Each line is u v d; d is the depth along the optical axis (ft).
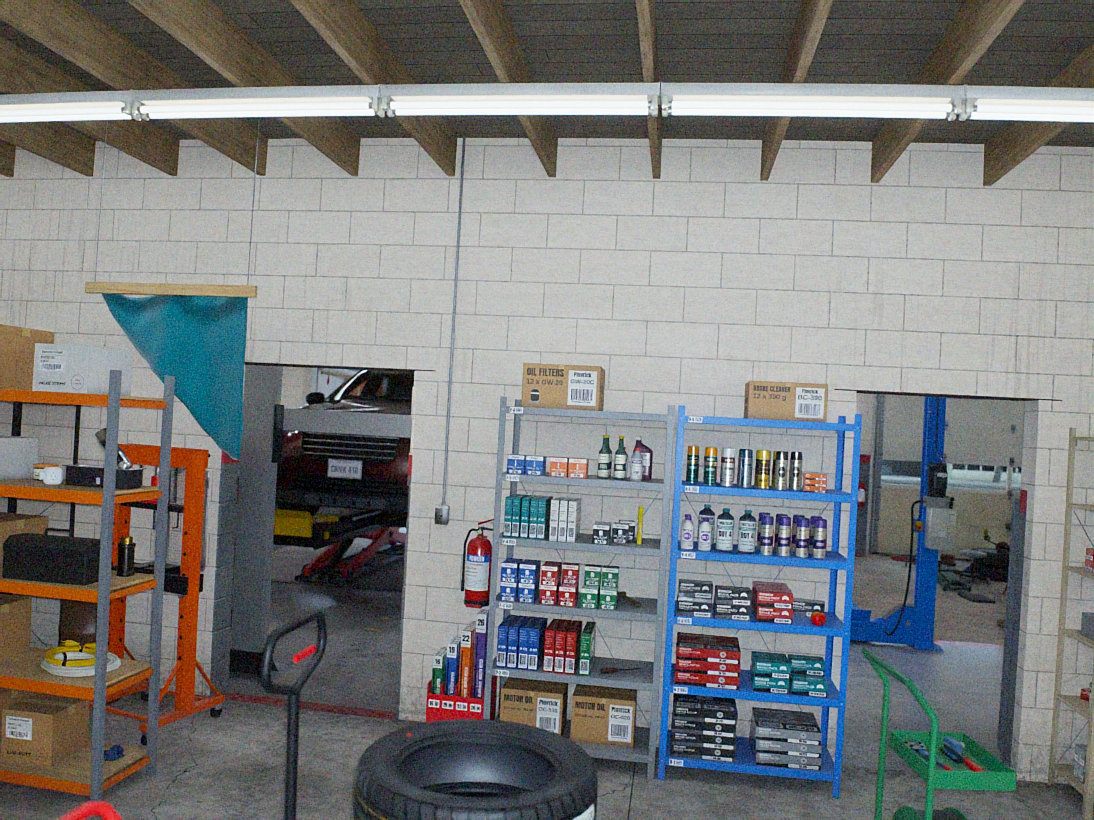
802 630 14.204
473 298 16.716
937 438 24.678
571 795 6.731
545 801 6.539
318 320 17.180
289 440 25.035
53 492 12.246
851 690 20.233
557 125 15.824
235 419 14.638
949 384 15.376
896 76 12.745
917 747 9.744
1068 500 14.884
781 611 14.339
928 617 24.706
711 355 16.019
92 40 12.032
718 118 14.990
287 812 8.066
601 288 16.350
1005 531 43.910
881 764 10.031
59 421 18.010
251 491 19.083
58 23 11.334
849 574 14.108
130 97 12.849
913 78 12.771
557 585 15.022
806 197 15.819
